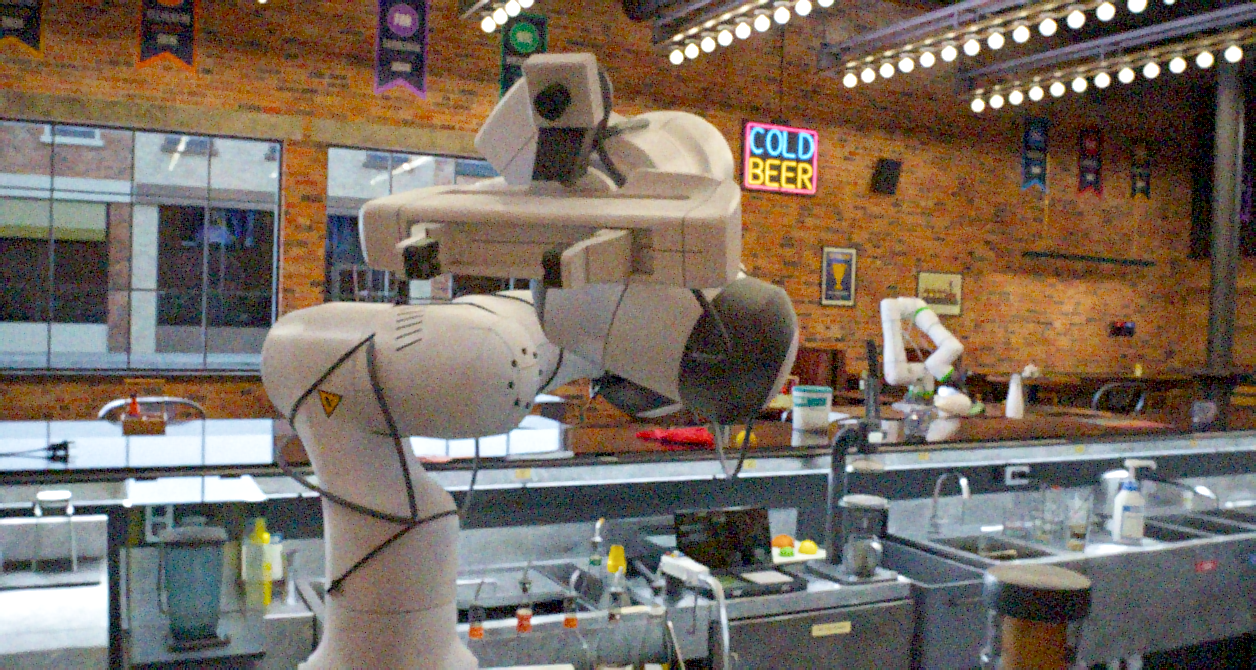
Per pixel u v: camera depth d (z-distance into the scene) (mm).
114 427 4144
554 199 538
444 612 859
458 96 10623
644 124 617
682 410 10602
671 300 671
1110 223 14837
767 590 2563
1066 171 14398
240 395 9858
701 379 667
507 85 10811
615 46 11346
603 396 1101
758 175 12153
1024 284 14145
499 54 10787
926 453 3062
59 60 9037
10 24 8827
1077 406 14719
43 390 9123
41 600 1804
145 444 2604
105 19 9179
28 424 4132
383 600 829
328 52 10044
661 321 671
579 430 3237
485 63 10727
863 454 2737
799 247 12510
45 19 8969
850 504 2714
